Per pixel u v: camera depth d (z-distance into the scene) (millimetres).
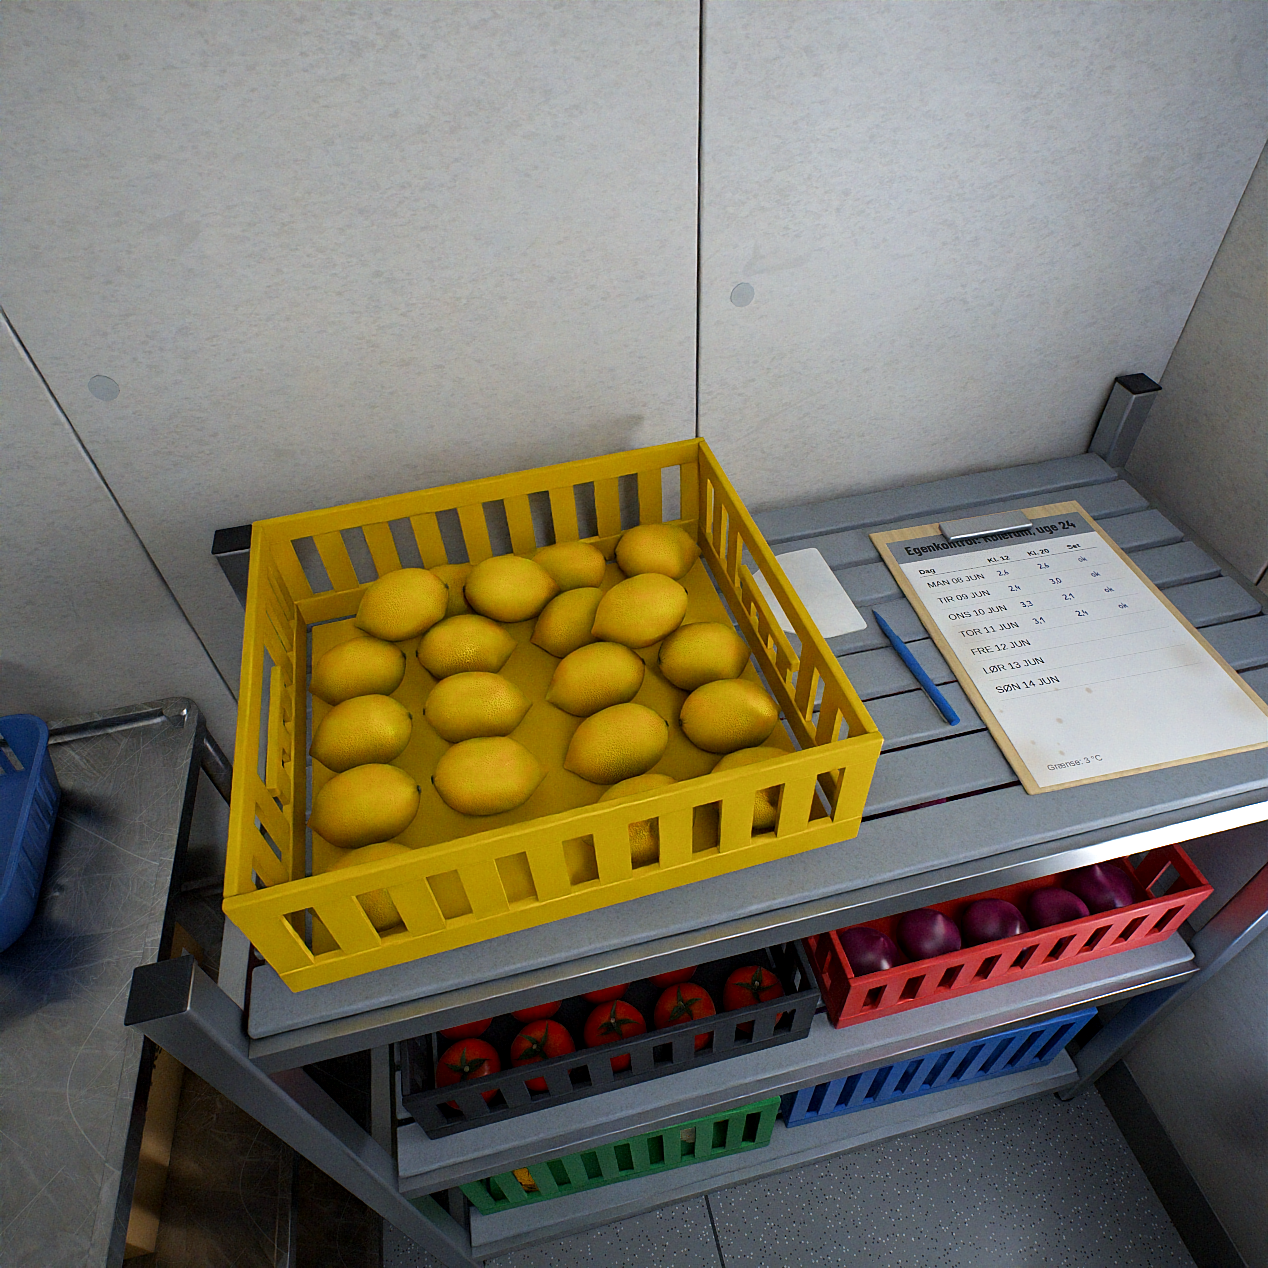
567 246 683
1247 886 862
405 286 675
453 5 558
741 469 883
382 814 589
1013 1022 923
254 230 622
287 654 725
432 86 586
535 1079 838
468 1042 859
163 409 699
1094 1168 1251
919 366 845
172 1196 831
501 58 584
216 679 916
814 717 705
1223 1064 1046
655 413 811
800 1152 1188
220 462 743
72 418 686
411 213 639
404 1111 871
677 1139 1056
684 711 646
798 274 746
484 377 745
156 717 834
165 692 912
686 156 656
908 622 777
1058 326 850
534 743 682
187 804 757
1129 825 637
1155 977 947
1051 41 660
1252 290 807
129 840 740
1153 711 690
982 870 616
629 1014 873
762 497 917
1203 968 947
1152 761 656
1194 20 674
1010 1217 1213
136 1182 790
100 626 833
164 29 532
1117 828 636
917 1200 1232
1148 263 823
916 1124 1206
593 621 711
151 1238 798
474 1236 1124
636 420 812
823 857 615
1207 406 882
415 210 638
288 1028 552
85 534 760
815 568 831
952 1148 1276
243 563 772
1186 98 717
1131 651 736
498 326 716
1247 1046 1001
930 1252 1189
